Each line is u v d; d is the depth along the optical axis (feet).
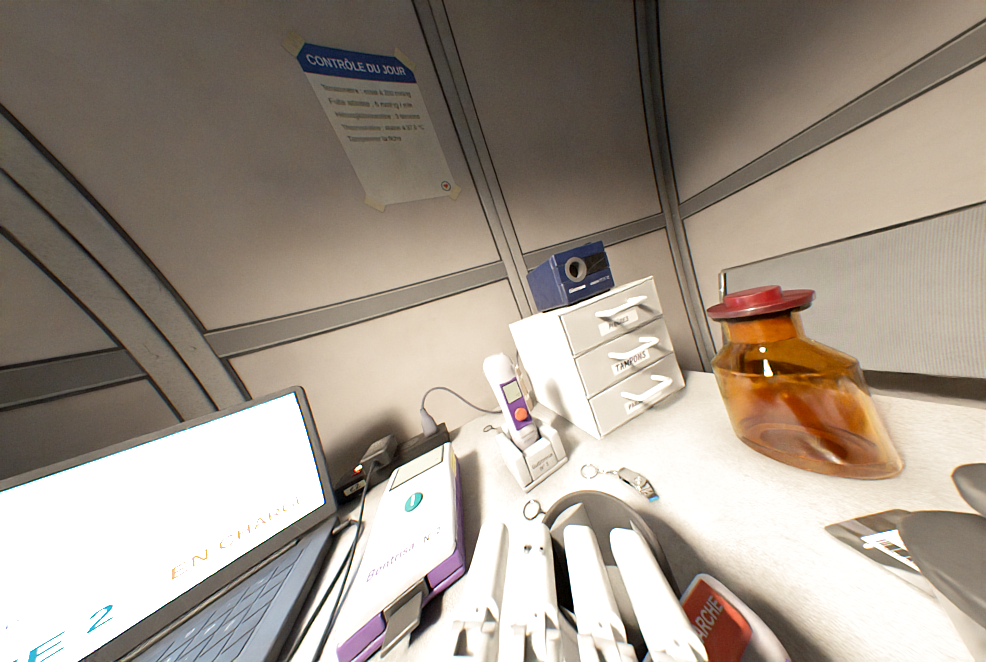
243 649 0.769
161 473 1.070
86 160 1.363
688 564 0.563
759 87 2.066
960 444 0.704
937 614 0.480
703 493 0.688
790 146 2.000
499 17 2.042
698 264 2.702
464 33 1.946
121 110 1.399
